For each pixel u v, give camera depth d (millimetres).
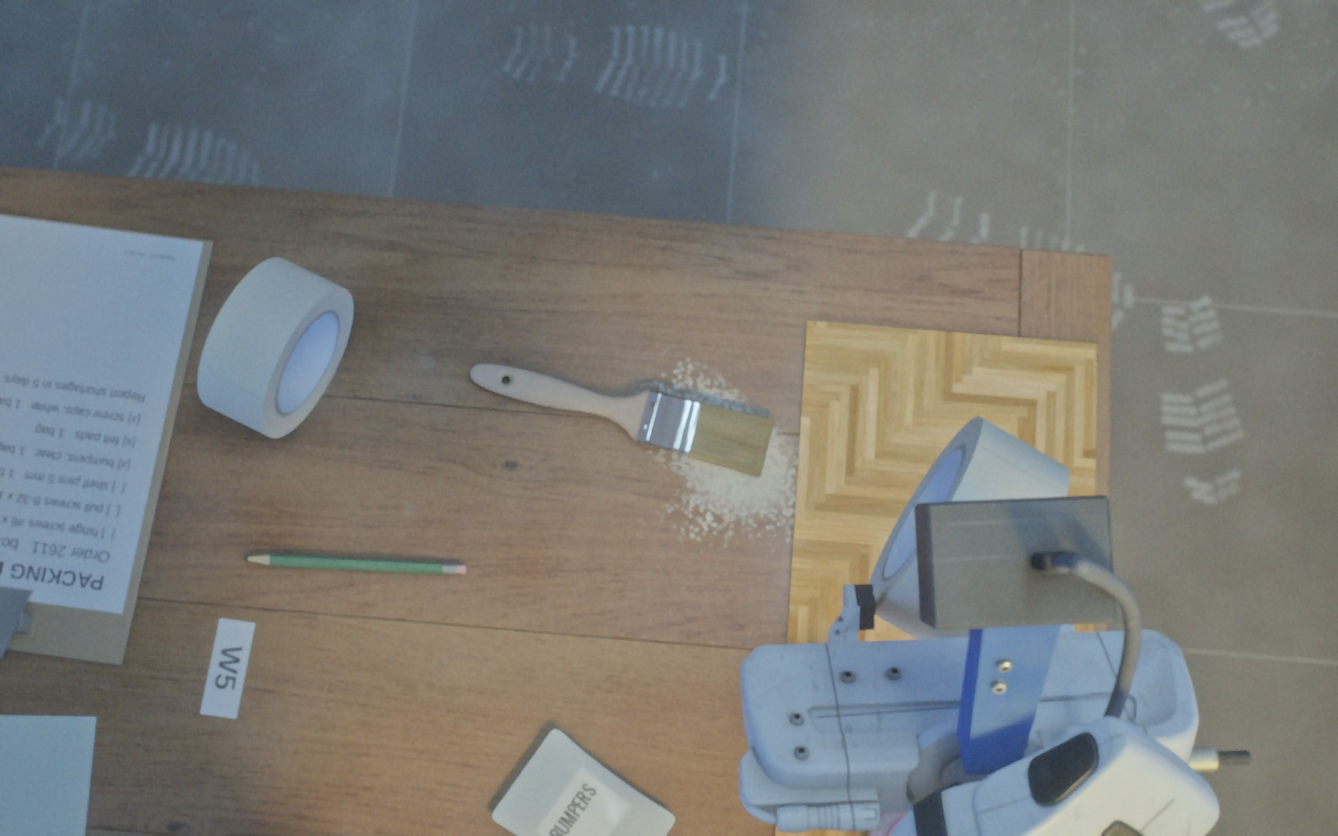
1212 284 1828
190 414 1006
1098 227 1845
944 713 606
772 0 1914
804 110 1879
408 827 945
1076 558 451
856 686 618
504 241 1036
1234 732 1703
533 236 1037
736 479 997
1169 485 1770
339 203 1042
